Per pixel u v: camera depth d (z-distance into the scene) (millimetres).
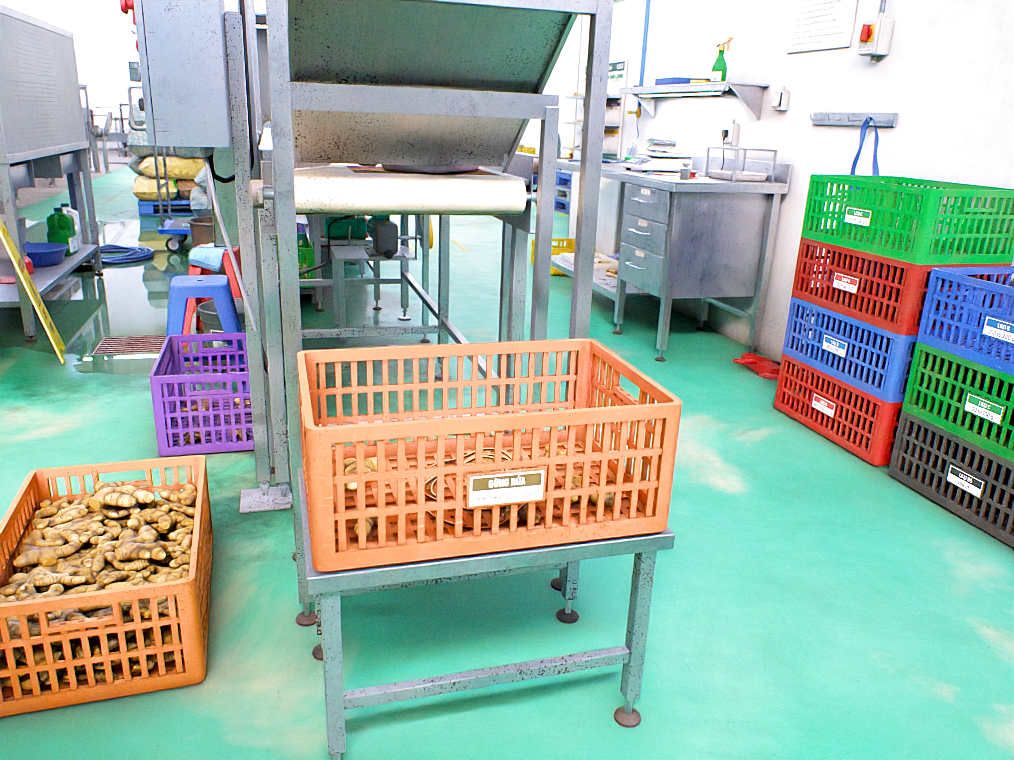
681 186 3470
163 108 1755
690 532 2184
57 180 11307
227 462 2502
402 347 1499
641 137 5098
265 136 2676
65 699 1450
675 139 4671
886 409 2588
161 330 3943
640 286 3857
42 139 3977
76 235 4869
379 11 1488
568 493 1249
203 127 1790
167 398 2456
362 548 1178
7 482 2312
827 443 2845
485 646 1679
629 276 3972
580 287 1652
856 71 3202
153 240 6564
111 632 1439
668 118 4739
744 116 3979
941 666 1669
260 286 2254
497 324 4309
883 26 2982
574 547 1284
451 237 7349
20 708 1428
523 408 1614
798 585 1949
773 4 3699
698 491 2431
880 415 2609
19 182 3761
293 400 1556
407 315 4427
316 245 4318
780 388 3133
